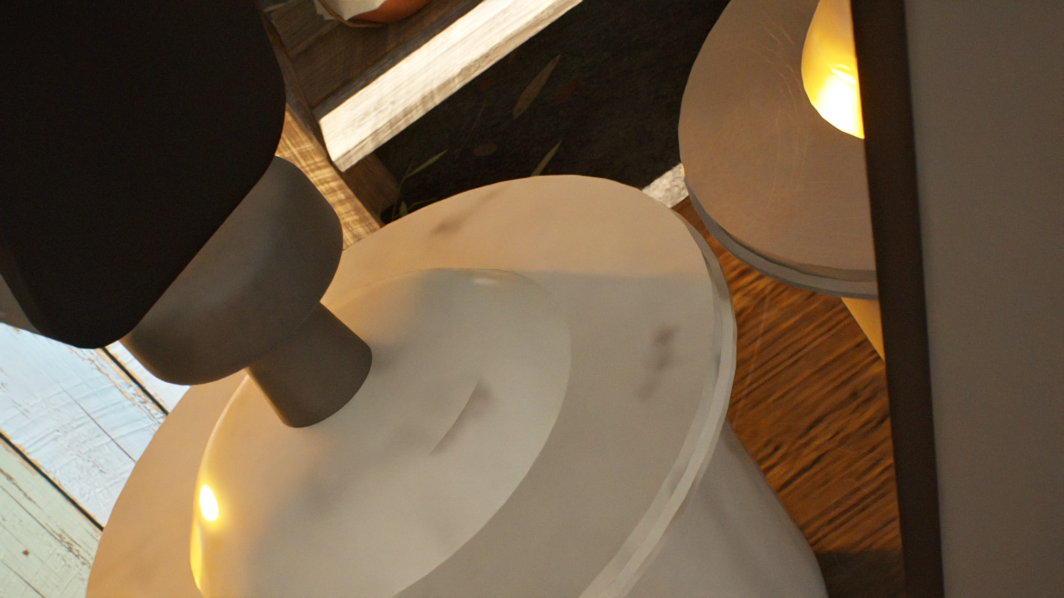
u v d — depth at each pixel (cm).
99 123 8.8
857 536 24.3
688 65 206.1
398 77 175.3
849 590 23.7
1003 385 5.4
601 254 20.8
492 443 18.6
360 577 18.4
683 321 19.1
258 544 19.1
